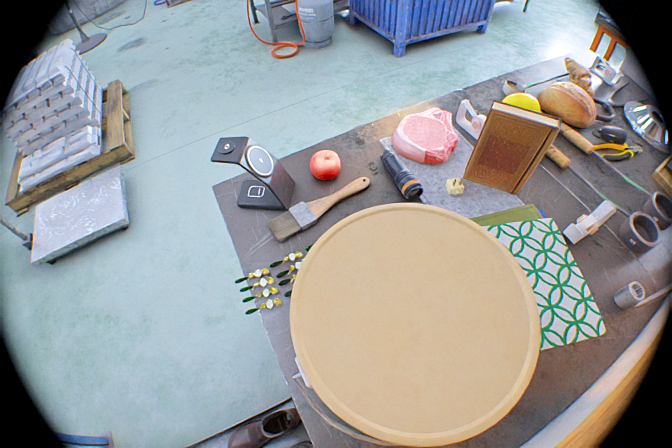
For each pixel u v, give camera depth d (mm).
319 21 2310
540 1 3026
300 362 239
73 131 1946
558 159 609
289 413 949
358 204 601
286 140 1916
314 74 2307
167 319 1332
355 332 251
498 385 220
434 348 239
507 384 220
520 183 556
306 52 2506
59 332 1313
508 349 234
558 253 510
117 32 3255
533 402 393
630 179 592
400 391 224
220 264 1468
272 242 567
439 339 243
